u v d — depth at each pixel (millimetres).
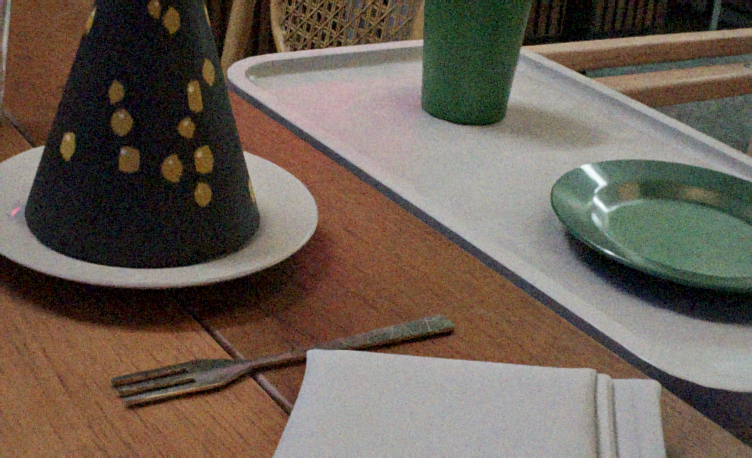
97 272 495
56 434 417
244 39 1448
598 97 860
